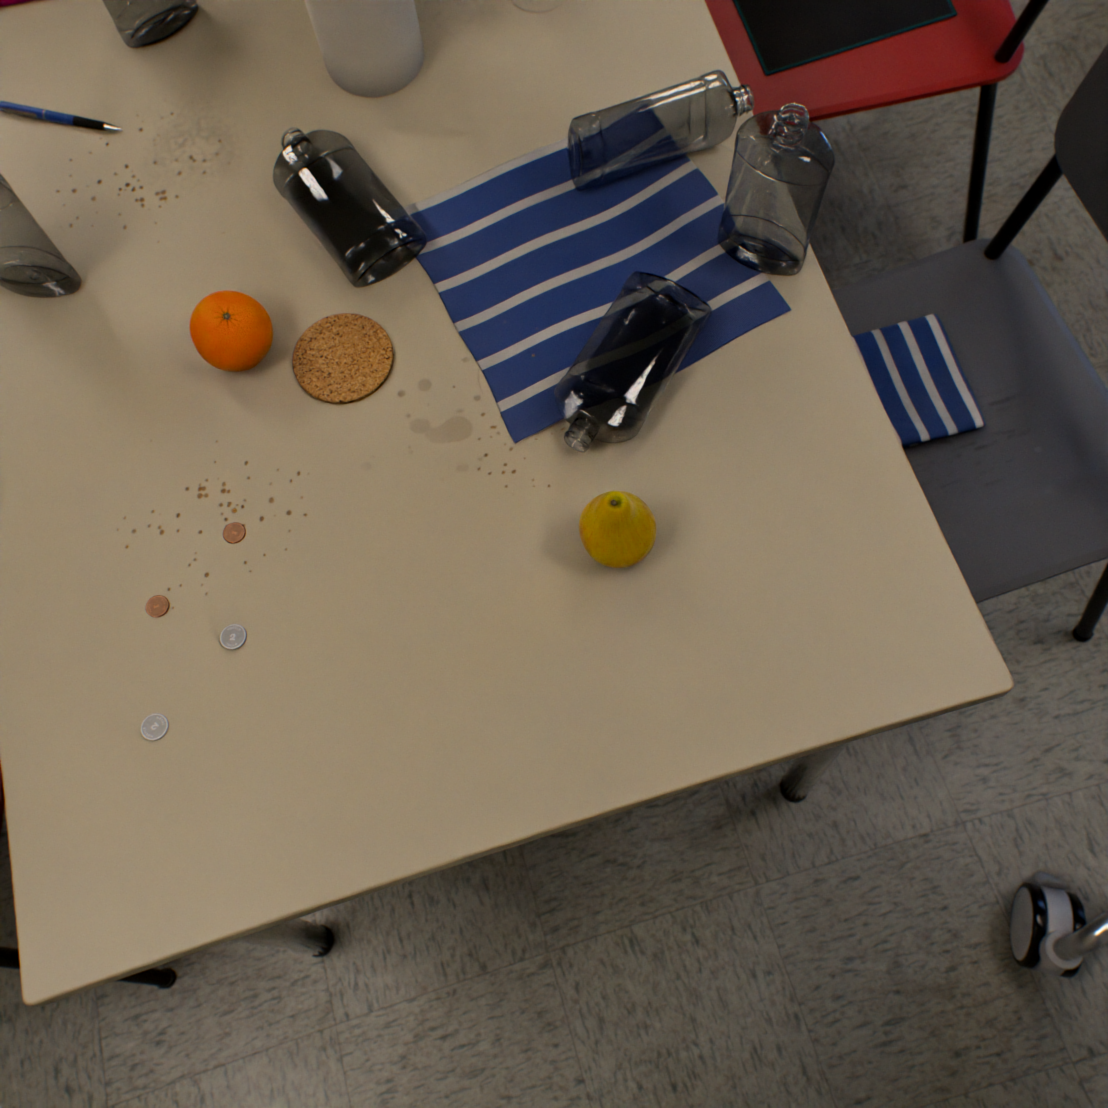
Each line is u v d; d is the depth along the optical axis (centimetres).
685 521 109.2
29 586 110.4
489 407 114.7
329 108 128.9
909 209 208.0
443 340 117.7
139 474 114.1
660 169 123.6
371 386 115.6
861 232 206.9
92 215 125.3
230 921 98.5
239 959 168.7
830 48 164.2
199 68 131.7
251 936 134.7
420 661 105.7
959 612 104.6
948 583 105.6
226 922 98.5
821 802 171.9
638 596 106.7
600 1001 163.9
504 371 116.0
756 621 105.3
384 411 115.2
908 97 161.4
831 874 168.3
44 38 134.0
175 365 118.3
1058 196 207.0
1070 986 161.9
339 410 115.5
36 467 114.9
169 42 133.1
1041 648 178.5
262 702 105.1
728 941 165.8
